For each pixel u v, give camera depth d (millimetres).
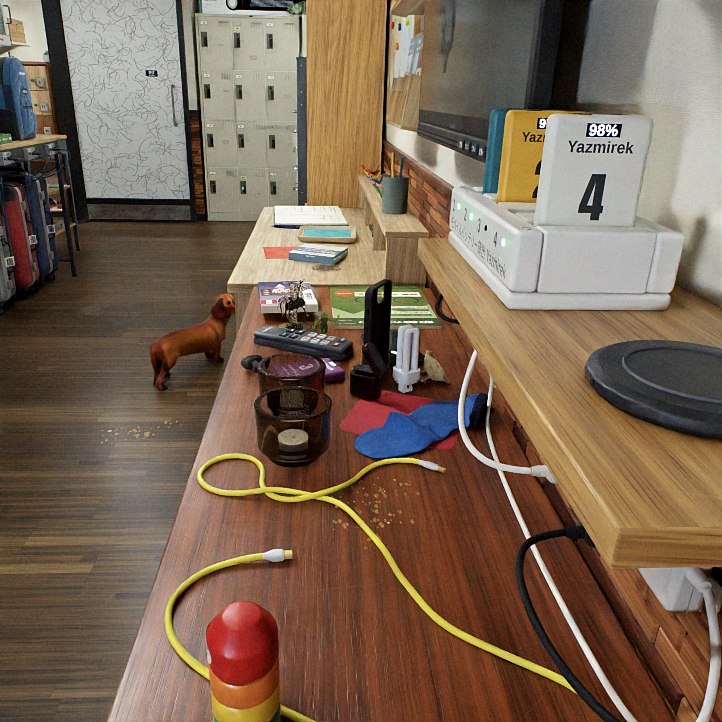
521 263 406
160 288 4082
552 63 598
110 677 1376
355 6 2389
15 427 2375
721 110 438
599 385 295
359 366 953
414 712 471
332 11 2392
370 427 870
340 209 2582
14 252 3654
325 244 1974
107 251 4975
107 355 3036
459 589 589
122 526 1852
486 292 457
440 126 1063
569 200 415
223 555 625
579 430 269
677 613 478
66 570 1678
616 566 215
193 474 756
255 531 660
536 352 351
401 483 747
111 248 5072
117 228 5804
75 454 2210
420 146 1735
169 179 5992
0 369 2858
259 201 6188
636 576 540
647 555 214
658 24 519
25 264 3715
